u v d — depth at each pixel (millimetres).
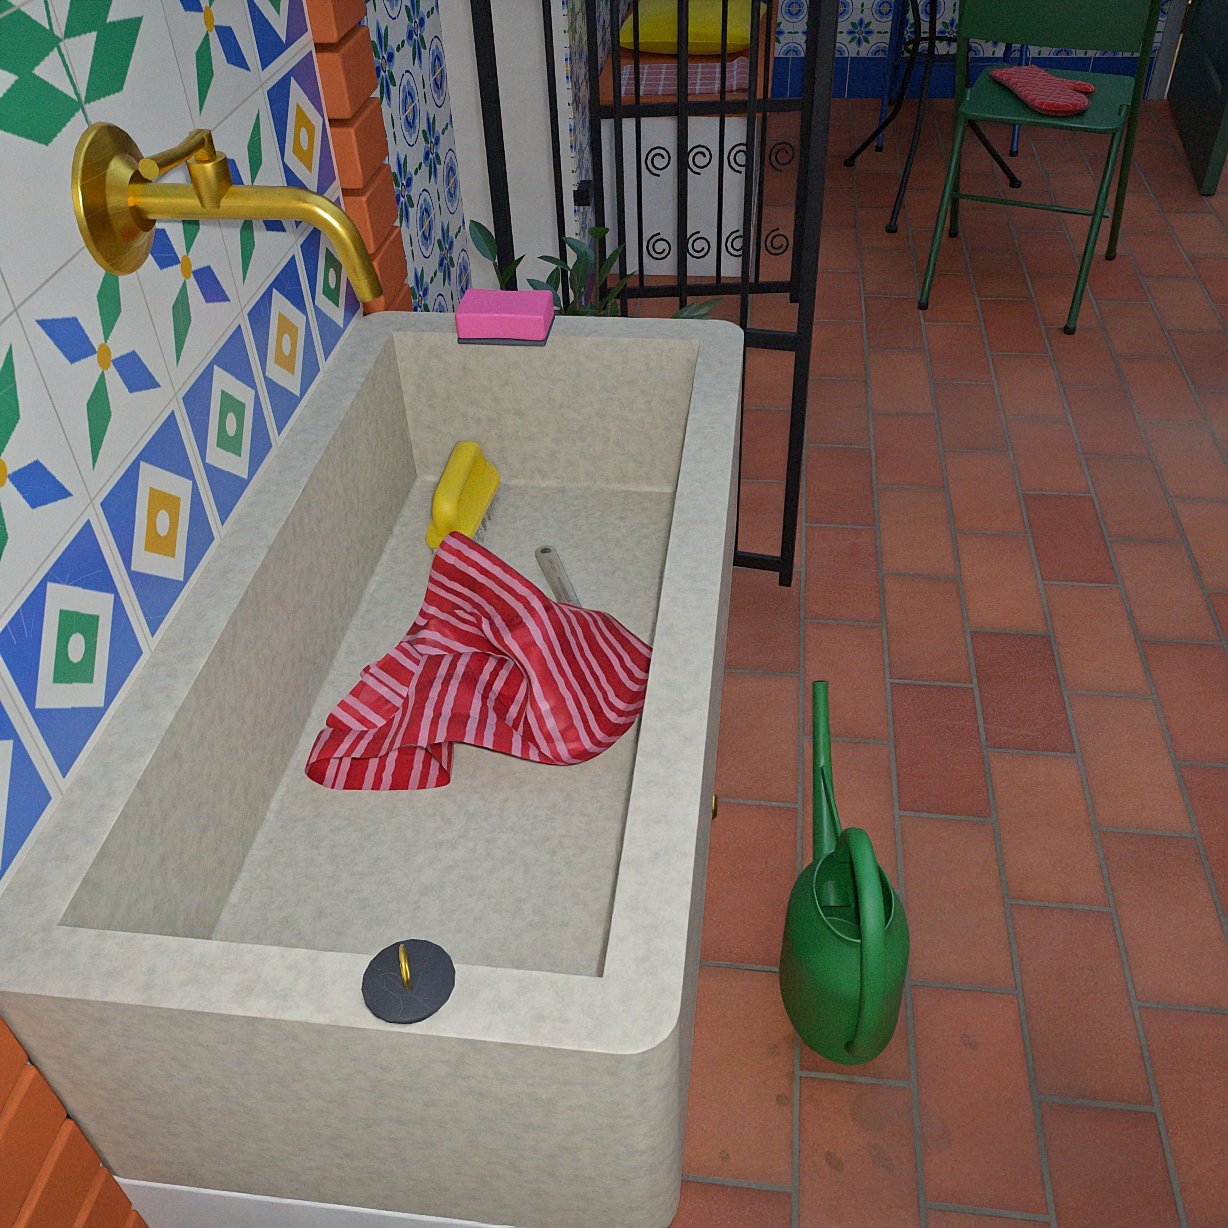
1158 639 1996
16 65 695
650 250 3080
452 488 1225
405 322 1281
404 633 1183
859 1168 1350
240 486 1024
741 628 2055
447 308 1718
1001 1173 1340
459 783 1031
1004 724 1862
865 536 2240
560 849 973
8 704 721
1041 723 1861
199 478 949
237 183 986
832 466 2421
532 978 668
